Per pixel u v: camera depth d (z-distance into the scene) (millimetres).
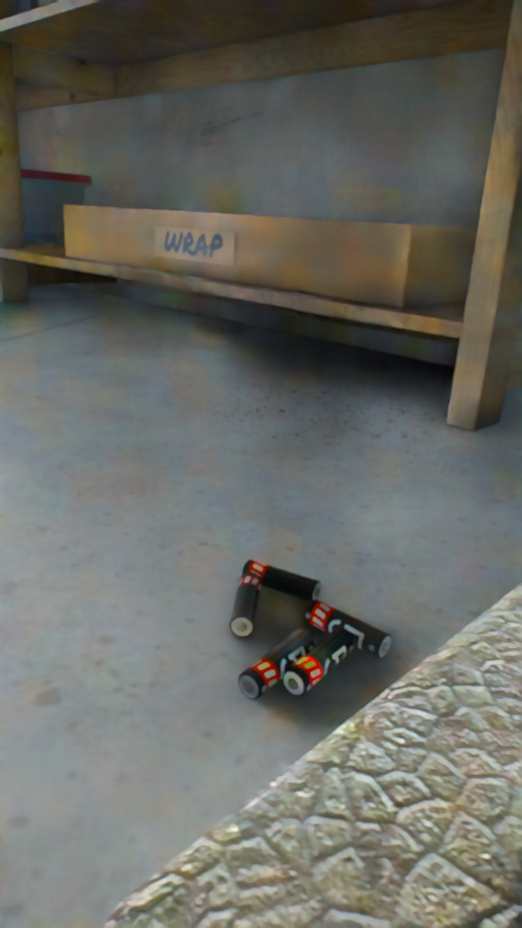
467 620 396
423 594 421
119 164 1657
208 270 1075
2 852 238
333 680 337
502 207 690
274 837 84
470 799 91
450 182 1065
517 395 952
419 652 363
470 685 114
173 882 78
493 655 122
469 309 738
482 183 1029
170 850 242
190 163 1478
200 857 81
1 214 1480
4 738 288
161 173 1553
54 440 658
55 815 253
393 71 1095
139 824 252
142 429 706
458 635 130
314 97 1213
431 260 855
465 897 78
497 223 697
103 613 381
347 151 1188
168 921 73
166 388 877
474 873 81
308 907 75
